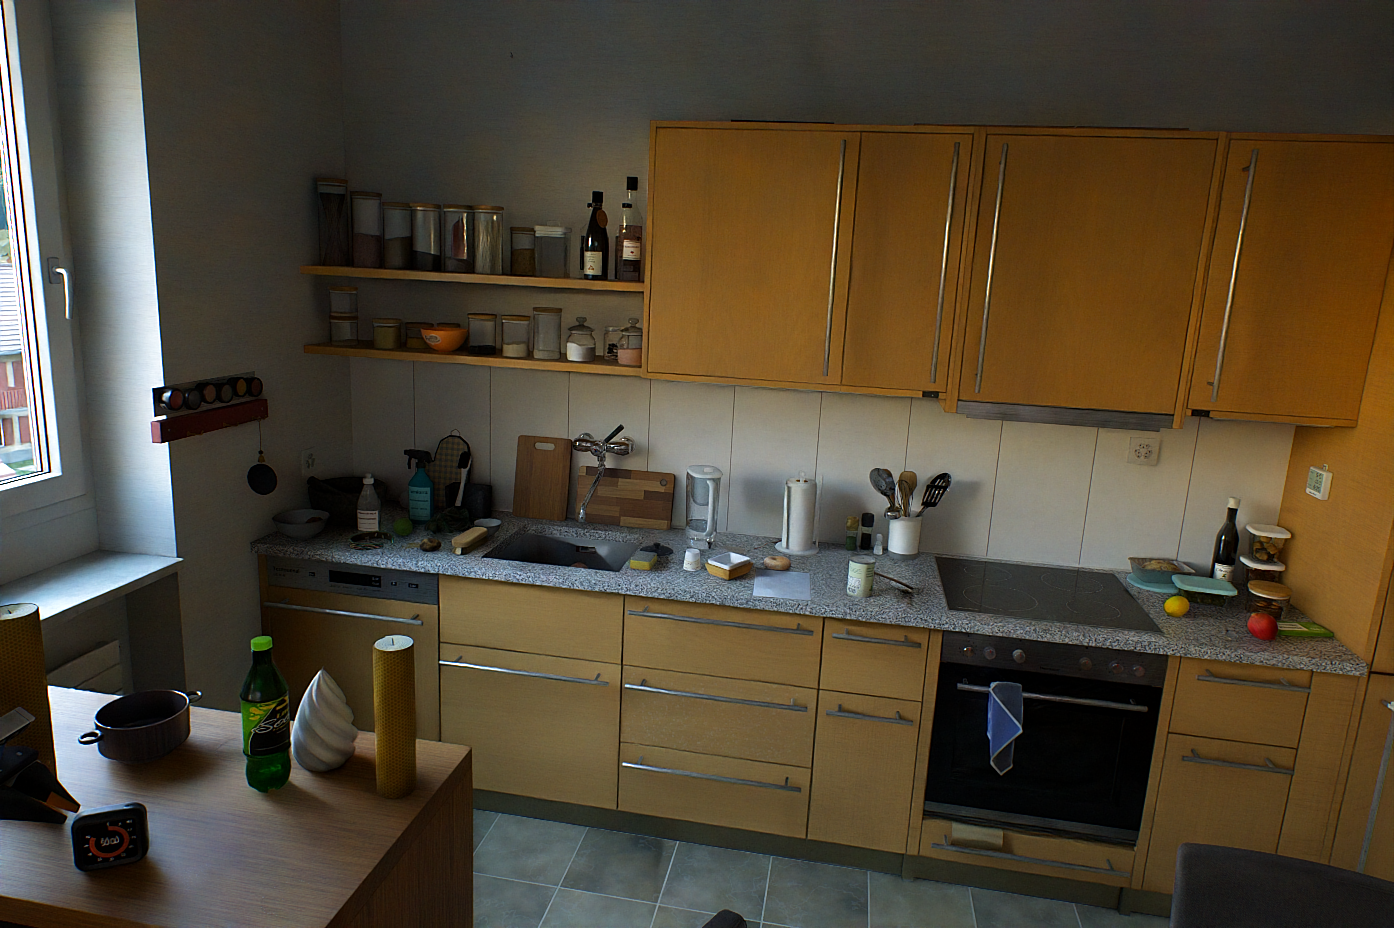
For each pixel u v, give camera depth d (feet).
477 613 9.333
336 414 10.957
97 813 3.693
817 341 8.972
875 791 8.916
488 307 10.726
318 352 10.162
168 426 8.119
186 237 8.290
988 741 9.699
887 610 8.473
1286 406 8.315
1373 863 8.167
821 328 8.940
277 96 9.389
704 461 10.587
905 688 8.652
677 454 10.630
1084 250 8.367
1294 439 9.368
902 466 10.179
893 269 8.707
